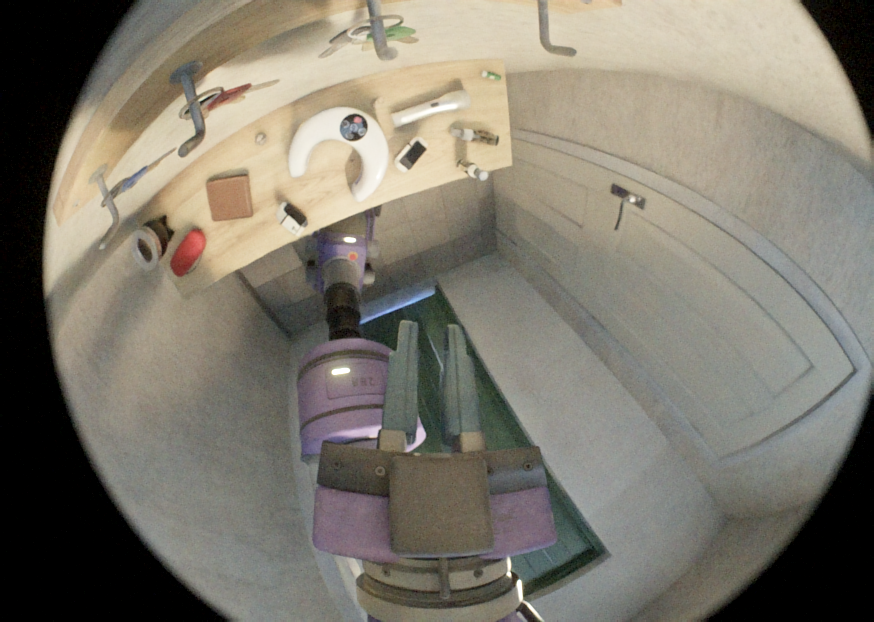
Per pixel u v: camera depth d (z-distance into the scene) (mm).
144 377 230
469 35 210
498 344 1350
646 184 607
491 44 273
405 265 1698
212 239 353
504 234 1764
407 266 1710
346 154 427
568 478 742
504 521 59
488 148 554
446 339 149
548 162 1028
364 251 1073
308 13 52
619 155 667
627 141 612
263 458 647
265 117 302
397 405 102
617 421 885
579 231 1022
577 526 612
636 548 365
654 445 728
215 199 310
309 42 107
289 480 708
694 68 182
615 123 619
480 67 426
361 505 55
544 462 867
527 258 1549
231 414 615
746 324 375
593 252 983
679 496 474
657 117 472
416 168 511
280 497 567
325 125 313
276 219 422
